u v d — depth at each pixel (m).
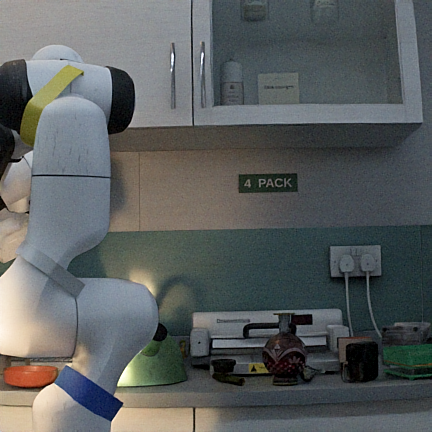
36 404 0.971
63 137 0.960
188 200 2.121
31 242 0.968
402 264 2.089
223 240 2.104
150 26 1.840
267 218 2.112
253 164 2.127
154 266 2.101
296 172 2.123
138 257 2.104
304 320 1.932
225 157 2.131
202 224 2.113
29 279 0.947
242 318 1.940
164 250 2.104
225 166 2.128
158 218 2.117
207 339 1.833
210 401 1.436
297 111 1.813
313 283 2.088
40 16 1.848
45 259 0.950
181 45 1.834
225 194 2.120
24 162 1.395
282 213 2.113
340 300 2.082
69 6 1.849
